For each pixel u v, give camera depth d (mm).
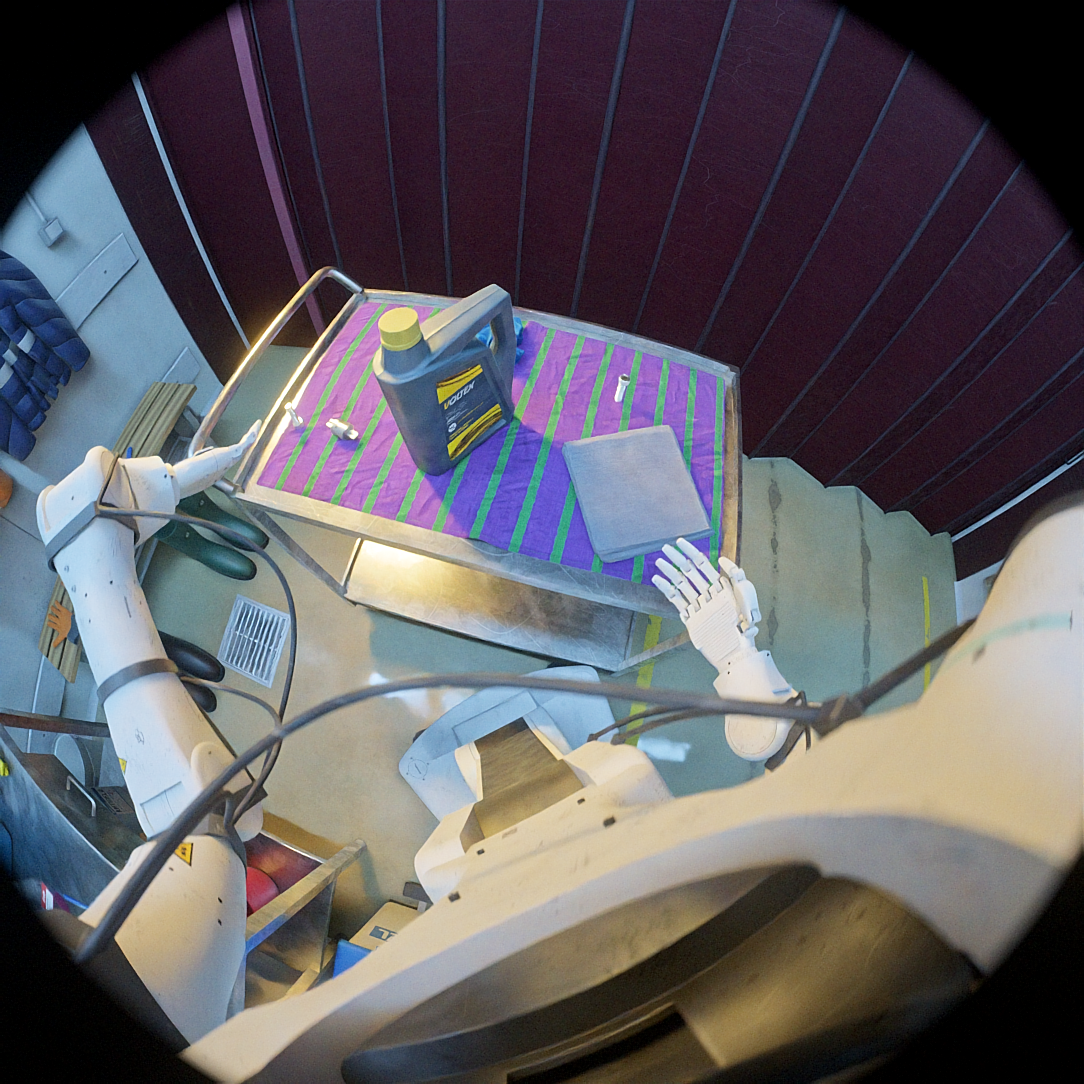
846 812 54
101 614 223
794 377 1334
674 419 764
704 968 55
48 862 278
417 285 1423
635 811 158
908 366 1072
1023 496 1224
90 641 213
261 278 1429
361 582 1239
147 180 706
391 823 1194
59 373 685
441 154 850
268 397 1749
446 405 556
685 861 93
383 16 439
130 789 194
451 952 86
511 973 71
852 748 77
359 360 765
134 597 259
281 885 826
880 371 1179
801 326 1157
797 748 373
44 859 277
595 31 466
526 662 1432
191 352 1445
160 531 1151
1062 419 765
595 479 681
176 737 227
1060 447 832
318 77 572
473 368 544
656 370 806
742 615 487
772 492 1758
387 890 1096
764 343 1312
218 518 1349
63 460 888
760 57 422
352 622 1428
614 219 1007
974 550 1587
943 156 391
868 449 1458
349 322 806
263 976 629
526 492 684
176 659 1173
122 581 252
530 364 783
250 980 581
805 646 1516
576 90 647
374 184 1006
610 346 820
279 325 678
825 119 496
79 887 285
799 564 1643
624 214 991
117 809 703
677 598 570
